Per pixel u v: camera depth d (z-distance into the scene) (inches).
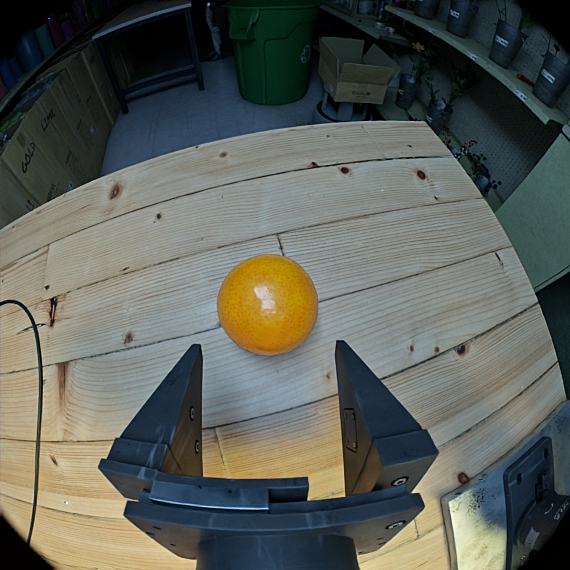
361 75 40.71
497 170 47.29
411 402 8.22
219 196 11.27
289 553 2.21
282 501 3.15
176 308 9.35
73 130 43.23
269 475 7.31
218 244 10.35
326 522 2.46
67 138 40.71
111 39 56.03
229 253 10.21
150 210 11.01
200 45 93.23
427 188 11.84
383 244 10.51
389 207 11.25
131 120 67.09
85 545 5.26
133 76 82.44
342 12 56.45
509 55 23.48
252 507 2.67
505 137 41.16
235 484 2.97
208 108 67.45
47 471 6.41
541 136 31.78
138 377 8.35
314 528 2.41
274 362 8.73
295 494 3.07
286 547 2.29
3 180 22.52
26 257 10.10
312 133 13.06
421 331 9.18
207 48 90.57
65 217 10.99
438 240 10.69
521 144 37.71
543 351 8.74
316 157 12.30
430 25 31.85
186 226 10.67
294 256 10.21
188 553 3.09
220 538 2.49
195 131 62.94
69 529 5.44
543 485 5.29
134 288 9.60
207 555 2.31
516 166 41.42
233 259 10.12
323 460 7.53
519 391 8.14
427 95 59.14
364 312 9.43
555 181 24.16
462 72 41.58
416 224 10.96
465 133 52.49
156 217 10.85
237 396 8.28
